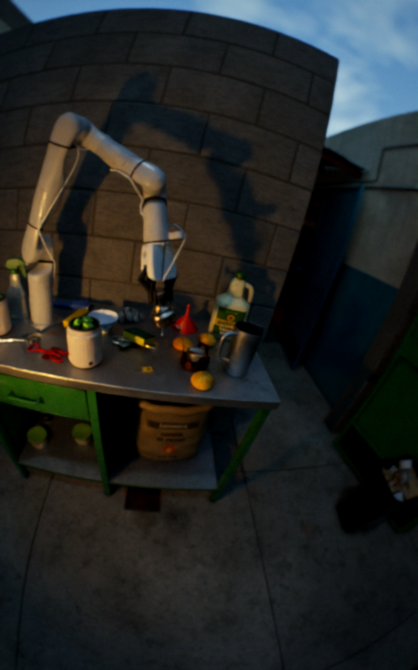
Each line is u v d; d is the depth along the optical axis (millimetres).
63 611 453
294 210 930
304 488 1307
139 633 466
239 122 729
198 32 474
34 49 373
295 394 2212
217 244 989
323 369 2359
